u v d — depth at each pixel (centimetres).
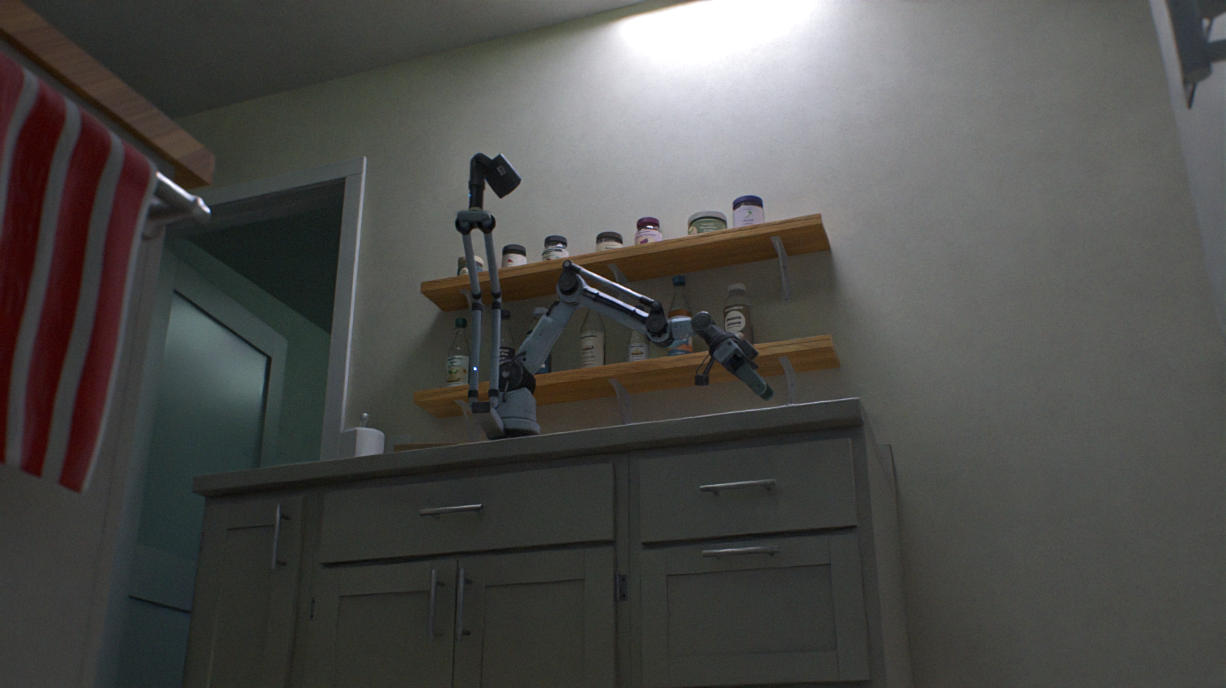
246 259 470.8
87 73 101.5
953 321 254.7
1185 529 223.5
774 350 252.7
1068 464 235.5
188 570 373.5
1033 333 247.3
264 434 429.0
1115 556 226.4
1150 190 248.7
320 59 342.6
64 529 94.0
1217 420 228.1
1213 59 90.2
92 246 90.4
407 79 340.7
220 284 470.6
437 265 312.8
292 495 231.4
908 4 286.8
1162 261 242.6
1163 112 253.6
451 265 311.0
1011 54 271.8
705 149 294.0
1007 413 243.5
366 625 213.6
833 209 274.9
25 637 88.9
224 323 408.0
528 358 243.9
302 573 224.1
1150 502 227.5
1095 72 262.6
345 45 336.2
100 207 91.9
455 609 207.4
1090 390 239.0
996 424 243.6
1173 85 122.9
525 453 210.1
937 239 262.7
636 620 196.1
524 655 200.1
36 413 83.7
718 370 262.1
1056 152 259.4
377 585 214.8
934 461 245.7
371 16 323.7
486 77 329.6
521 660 200.0
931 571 238.1
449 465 216.9
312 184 338.6
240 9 320.7
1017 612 229.4
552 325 245.2
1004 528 235.8
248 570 227.6
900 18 286.3
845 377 259.4
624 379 267.7
